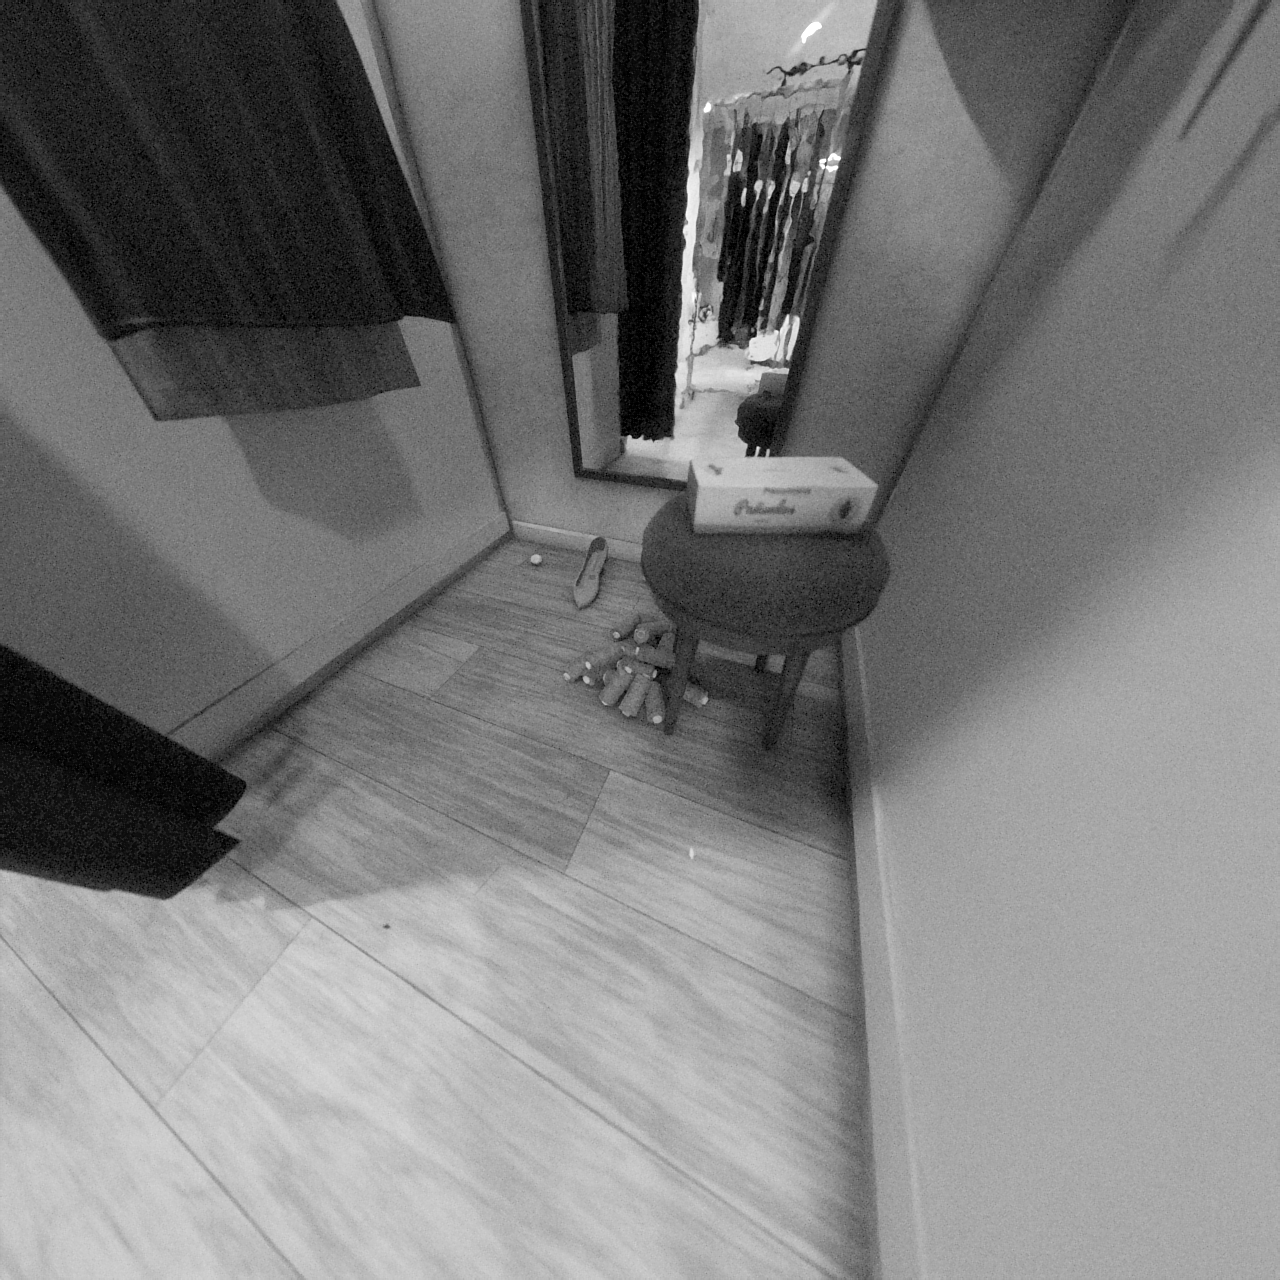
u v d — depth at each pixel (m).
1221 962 0.181
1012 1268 0.234
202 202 0.412
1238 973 0.175
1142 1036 0.203
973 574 0.464
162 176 0.389
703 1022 0.454
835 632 0.446
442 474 1.061
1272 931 0.169
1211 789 0.201
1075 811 0.268
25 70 0.311
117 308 0.384
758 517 0.465
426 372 0.940
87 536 0.526
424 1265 0.341
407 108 0.745
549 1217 0.358
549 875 0.574
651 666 0.848
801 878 0.566
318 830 0.628
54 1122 0.404
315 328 0.620
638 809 0.647
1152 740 0.233
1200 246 0.284
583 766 0.709
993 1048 0.283
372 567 0.933
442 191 0.811
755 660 0.913
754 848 0.598
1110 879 0.236
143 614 0.593
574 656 0.932
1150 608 0.254
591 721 0.785
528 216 0.784
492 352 0.998
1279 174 0.244
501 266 0.861
